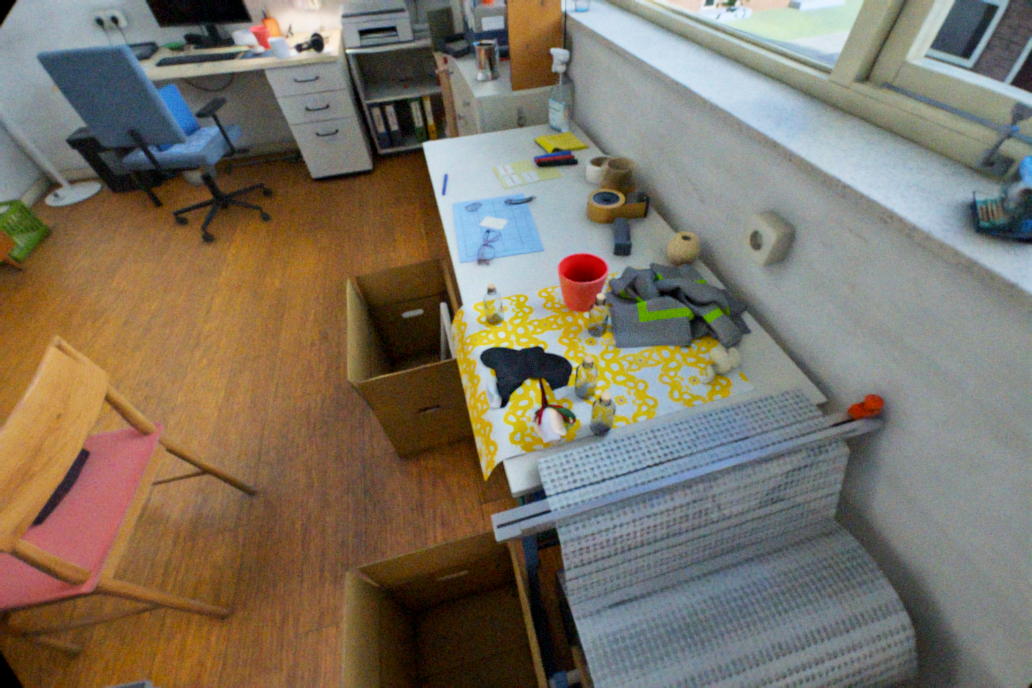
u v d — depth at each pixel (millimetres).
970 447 594
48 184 3088
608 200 1154
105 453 1080
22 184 2901
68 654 1156
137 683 953
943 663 706
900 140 729
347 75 2820
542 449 719
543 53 1559
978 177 636
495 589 1230
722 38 1089
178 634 1199
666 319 868
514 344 880
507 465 702
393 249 2410
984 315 544
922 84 721
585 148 1486
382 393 1237
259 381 1802
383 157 3222
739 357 810
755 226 833
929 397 631
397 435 1423
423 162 3140
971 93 661
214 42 2707
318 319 2046
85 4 2544
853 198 638
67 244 2577
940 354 603
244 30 2728
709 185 1008
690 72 1017
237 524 1398
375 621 896
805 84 894
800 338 842
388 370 1712
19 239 2477
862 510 792
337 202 2797
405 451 1509
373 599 915
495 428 748
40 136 2930
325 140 2801
